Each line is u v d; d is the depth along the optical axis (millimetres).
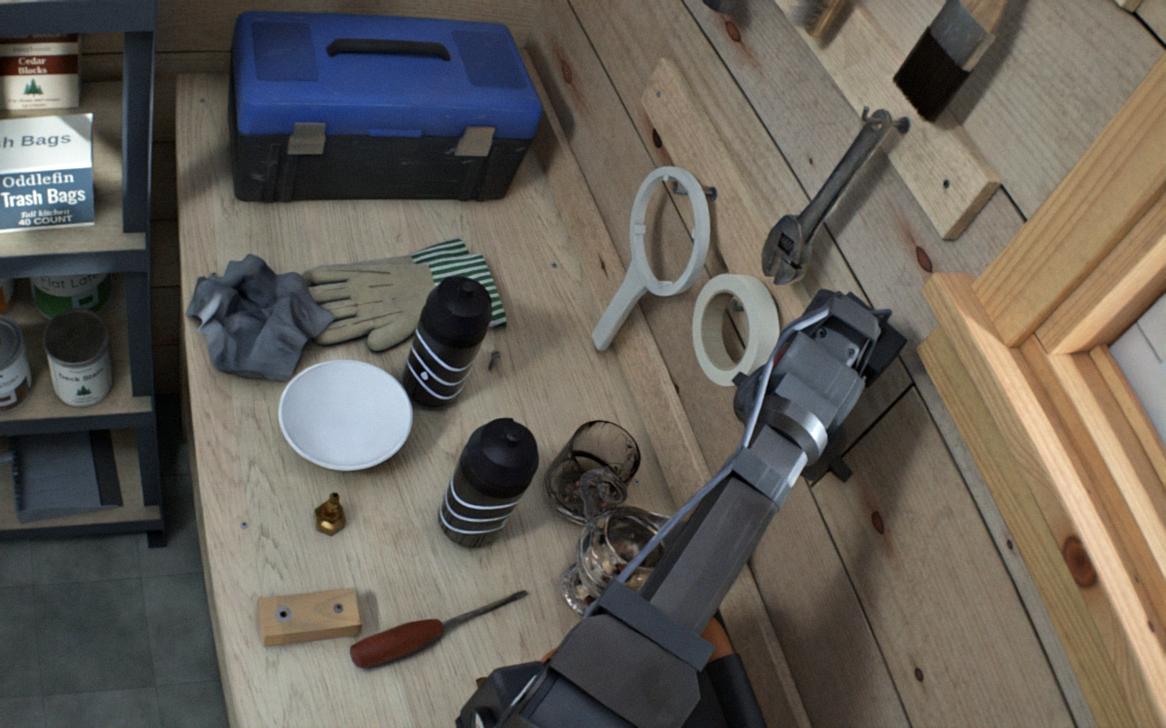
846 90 812
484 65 1233
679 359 1142
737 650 1021
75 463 1687
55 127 1050
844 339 658
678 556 540
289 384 999
